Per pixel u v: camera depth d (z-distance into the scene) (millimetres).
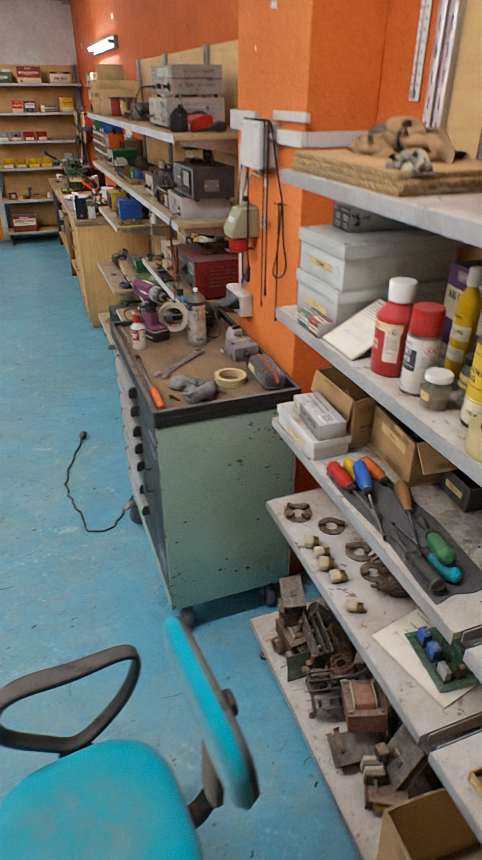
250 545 2012
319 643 1711
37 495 2872
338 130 1556
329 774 1519
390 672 1216
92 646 2094
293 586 1806
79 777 1197
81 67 6755
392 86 1491
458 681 1183
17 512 2757
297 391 1749
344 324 1225
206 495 1831
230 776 883
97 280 4703
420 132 1055
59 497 2858
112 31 4710
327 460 1393
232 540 1969
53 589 2332
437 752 1070
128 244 4649
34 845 1091
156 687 1951
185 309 2167
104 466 3094
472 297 991
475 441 823
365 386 1074
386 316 1021
